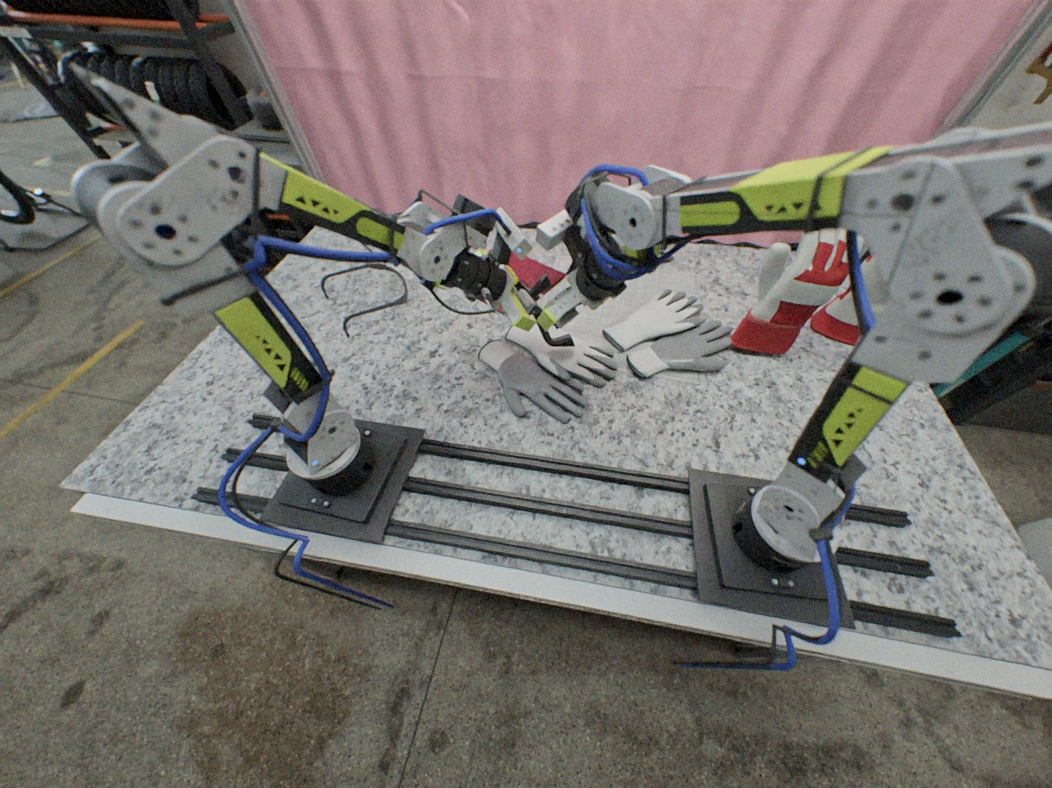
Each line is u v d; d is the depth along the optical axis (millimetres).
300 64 835
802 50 687
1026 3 604
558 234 474
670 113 787
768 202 268
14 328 2054
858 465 374
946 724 1071
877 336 261
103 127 1704
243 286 312
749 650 1102
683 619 482
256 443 468
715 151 830
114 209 236
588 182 400
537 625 1213
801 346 767
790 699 1102
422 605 1249
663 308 797
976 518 557
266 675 1140
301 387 400
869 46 666
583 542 537
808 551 411
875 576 510
